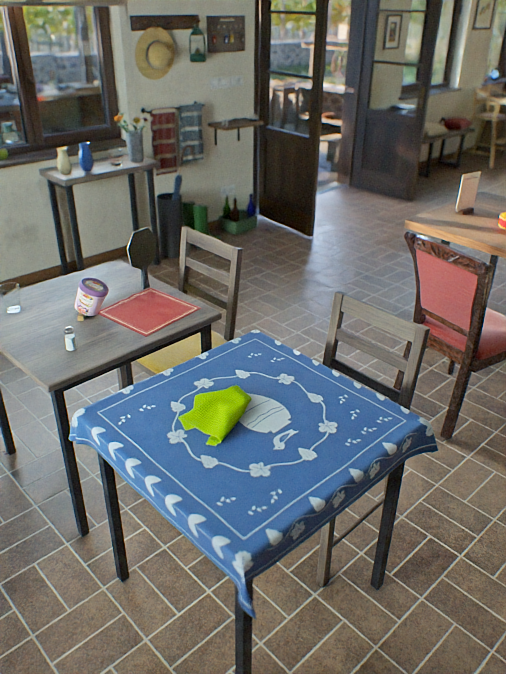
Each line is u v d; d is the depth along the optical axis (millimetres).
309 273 4522
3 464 2660
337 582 2145
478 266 2368
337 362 2247
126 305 2385
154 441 1664
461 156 7305
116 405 1807
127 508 2441
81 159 3922
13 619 2004
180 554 2244
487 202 3607
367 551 2266
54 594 2089
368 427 1729
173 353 2601
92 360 2029
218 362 2025
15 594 2088
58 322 2259
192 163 4847
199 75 4651
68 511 2424
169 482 1524
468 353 2660
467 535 2338
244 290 4250
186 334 2304
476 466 2683
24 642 1934
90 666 1867
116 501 1953
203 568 2191
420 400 3116
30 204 4099
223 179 5222
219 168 5144
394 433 1705
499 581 2156
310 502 1468
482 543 2305
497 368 3393
